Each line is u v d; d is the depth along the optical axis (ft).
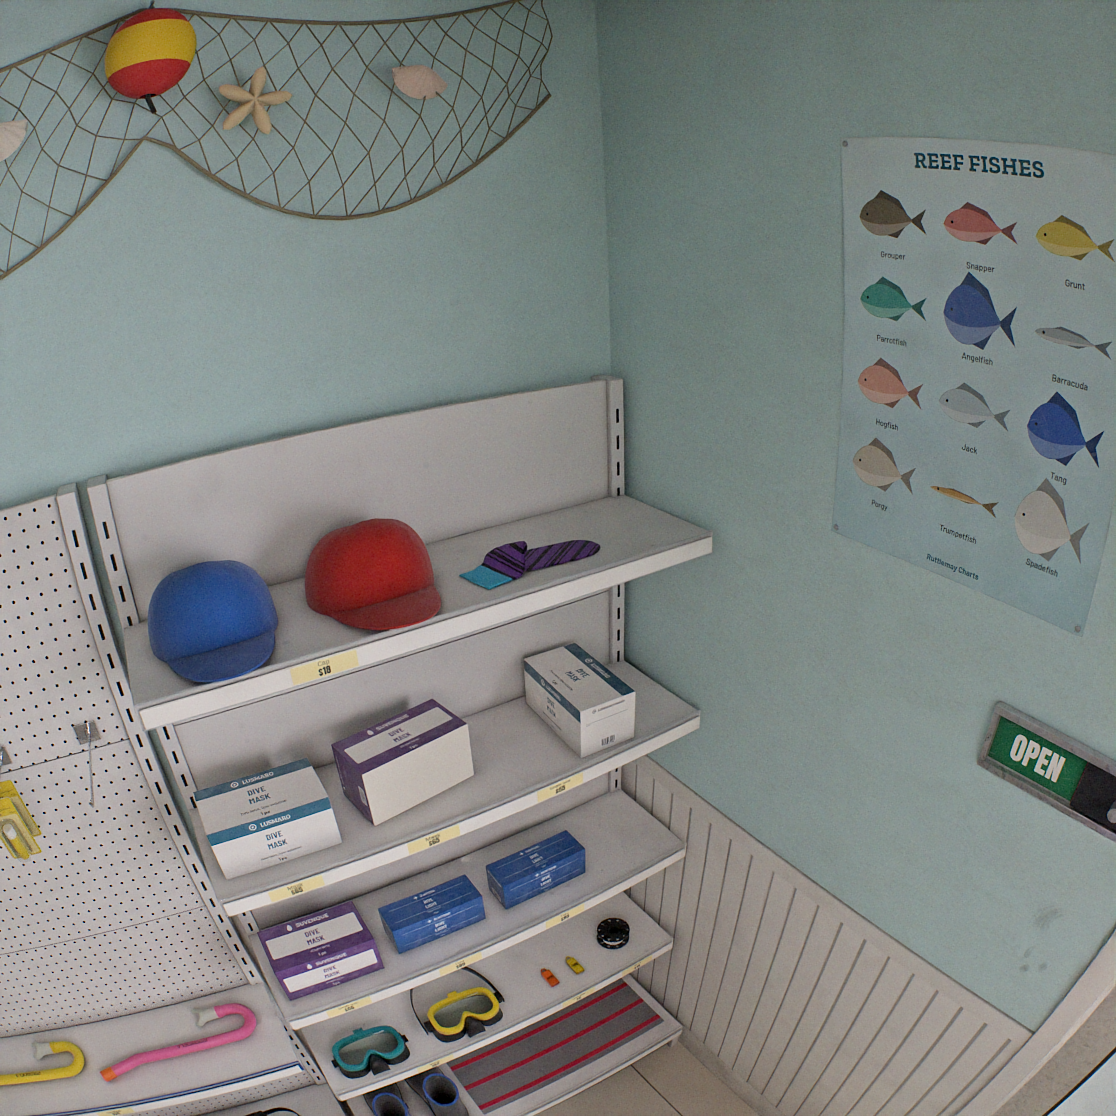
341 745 3.713
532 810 5.155
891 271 2.687
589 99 3.838
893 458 2.954
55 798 3.219
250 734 3.798
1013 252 2.165
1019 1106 2.717
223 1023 3.895
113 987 3.680
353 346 3.648
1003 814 2.717
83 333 2.868
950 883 3.026
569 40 3.627
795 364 3.307
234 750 3.770
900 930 3.358
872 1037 3.619
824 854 3.830
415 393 3.918
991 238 2.228
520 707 4.622
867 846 3.521
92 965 3.557
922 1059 3.231
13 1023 3.253
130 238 2.842
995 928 2.769
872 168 2.580
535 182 3.861
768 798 4.182
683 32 3.154
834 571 3.413
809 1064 4.221
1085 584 2.236
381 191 3.435
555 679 4.309
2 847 3.068
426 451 3.872
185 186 2.898
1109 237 1.782
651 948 5.312
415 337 3.813
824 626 3.544
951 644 2.883
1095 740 2.260
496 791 3.891
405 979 3.901
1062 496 2.265
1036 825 2.551
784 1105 4.570
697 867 5.005
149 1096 3.160
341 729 4.106
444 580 3.601
